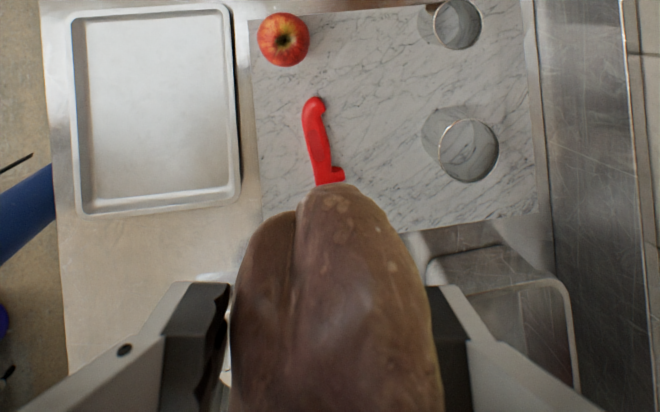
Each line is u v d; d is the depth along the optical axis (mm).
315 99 334
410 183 363
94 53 332
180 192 338
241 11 348
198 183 340
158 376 51
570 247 357
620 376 311
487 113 372
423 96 365
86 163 326
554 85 360
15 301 1148
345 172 356
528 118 377
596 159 317
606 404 329
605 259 316
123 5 337
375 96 360
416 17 366
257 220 347
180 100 339
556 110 360
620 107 289
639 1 283
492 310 369
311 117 330
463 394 50
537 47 380
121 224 334
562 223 365
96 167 331
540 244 377
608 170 305
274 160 349
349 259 55
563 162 357
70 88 317
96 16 322
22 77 1159
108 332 332
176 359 52
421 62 365
